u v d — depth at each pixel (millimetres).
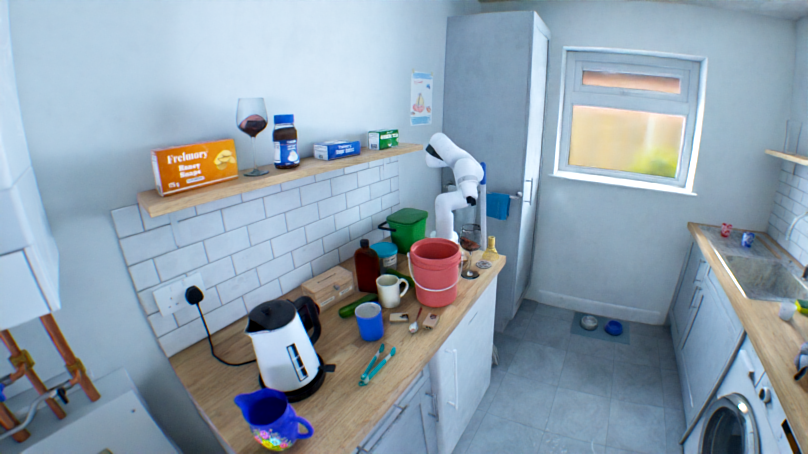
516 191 1810
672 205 1940
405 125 1556
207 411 441
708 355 1186
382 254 1141
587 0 1878
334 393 597
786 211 1468
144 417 387
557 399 1493
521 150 1749
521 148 1747
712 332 1222
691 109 1915
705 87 1713
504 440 1232
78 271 354
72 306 335
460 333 1049
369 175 1341
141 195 471
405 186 1628
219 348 628
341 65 1094
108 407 322
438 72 1773
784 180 1533
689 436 1073
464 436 1244
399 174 1565
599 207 2140
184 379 493
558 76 2066
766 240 1557
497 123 1770
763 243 1521
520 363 1781
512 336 2038
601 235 2172
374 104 1314
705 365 1181
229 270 739
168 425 492
